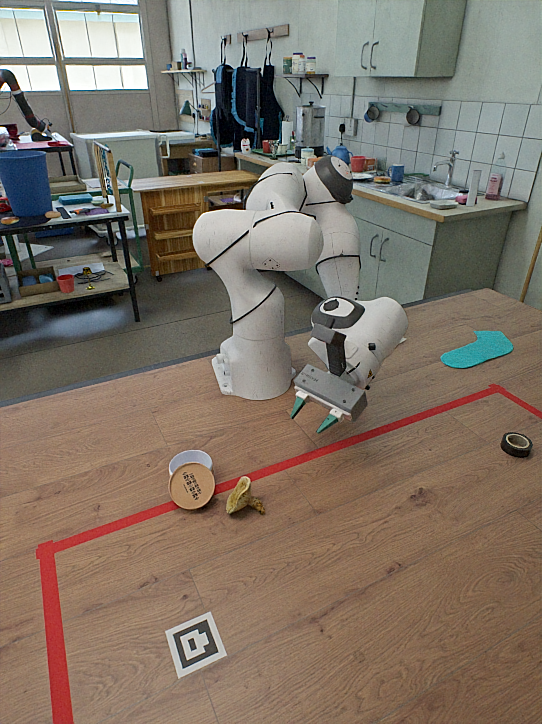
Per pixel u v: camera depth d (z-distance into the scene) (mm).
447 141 2882
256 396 1028
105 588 654
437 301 1475
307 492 803
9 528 743
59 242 4977
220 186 3849
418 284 2619
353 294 1078
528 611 622
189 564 686
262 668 565
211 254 901
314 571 675
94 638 596
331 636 596
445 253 2529
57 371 2791
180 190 3724
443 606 629
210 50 5566
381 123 3344
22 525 747
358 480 826
